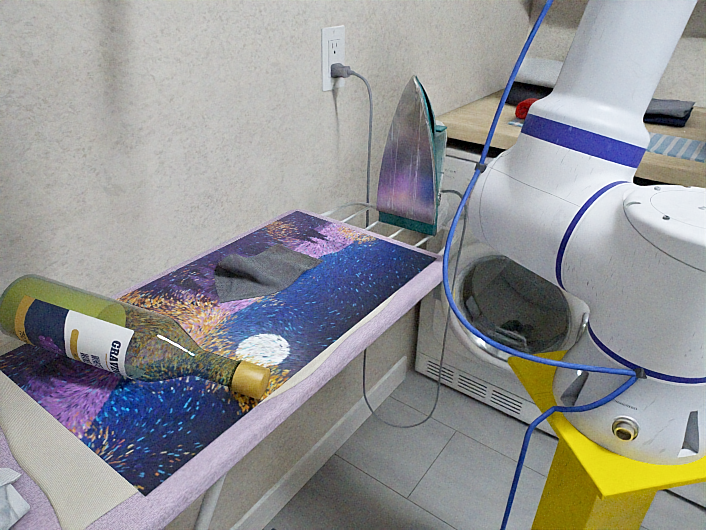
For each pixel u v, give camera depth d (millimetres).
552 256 654
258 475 1296
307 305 716
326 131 1087
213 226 915
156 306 707
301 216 961
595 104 635
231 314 695
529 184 677
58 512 446
